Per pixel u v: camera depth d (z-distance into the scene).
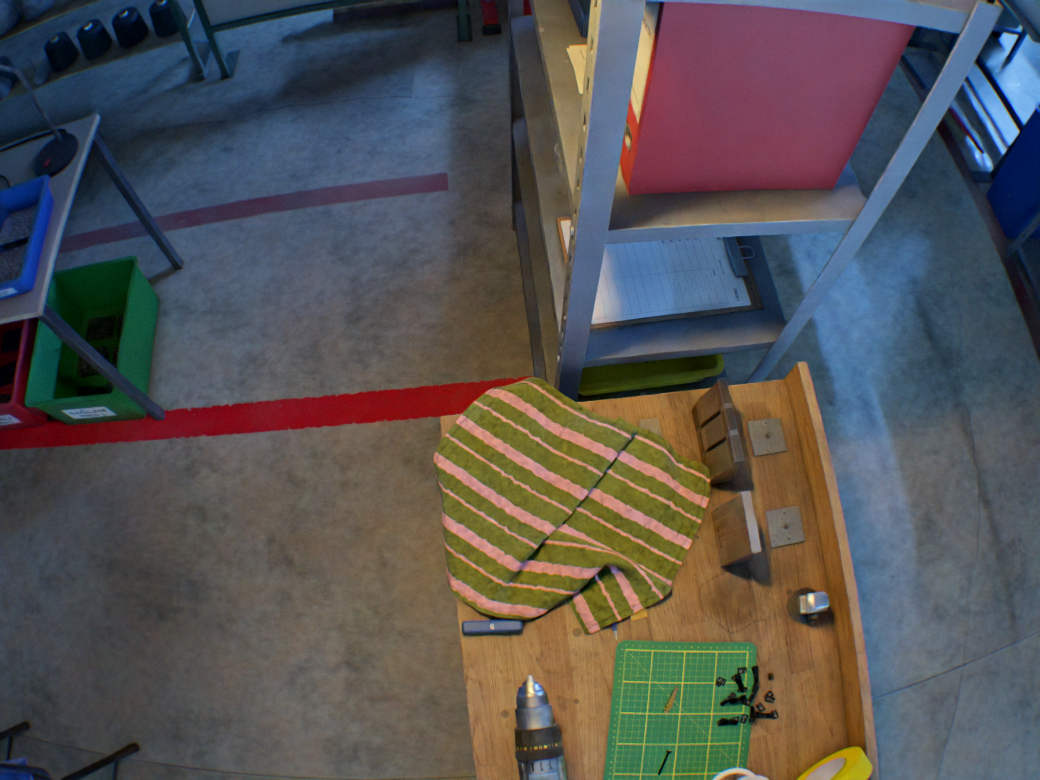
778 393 1.145
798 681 0.942
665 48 0.605
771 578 1.015
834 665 0.950
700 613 0.994
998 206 2.318
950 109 2.530
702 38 0.594
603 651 0.972
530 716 0.739
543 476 1.074
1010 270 2.243
